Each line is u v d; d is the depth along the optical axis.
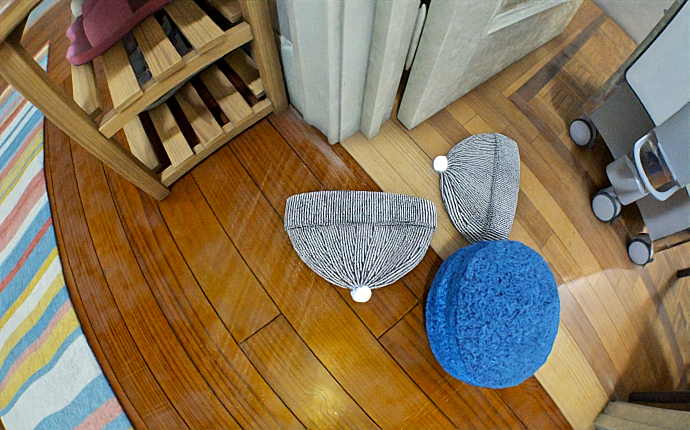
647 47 0.238
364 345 0.438
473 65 0.480
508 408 0.389
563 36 0.738
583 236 0.497
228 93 0.532
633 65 0.281
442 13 0.308
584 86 0.654
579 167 0.554
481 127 0.578
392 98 0.508
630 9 0.745
